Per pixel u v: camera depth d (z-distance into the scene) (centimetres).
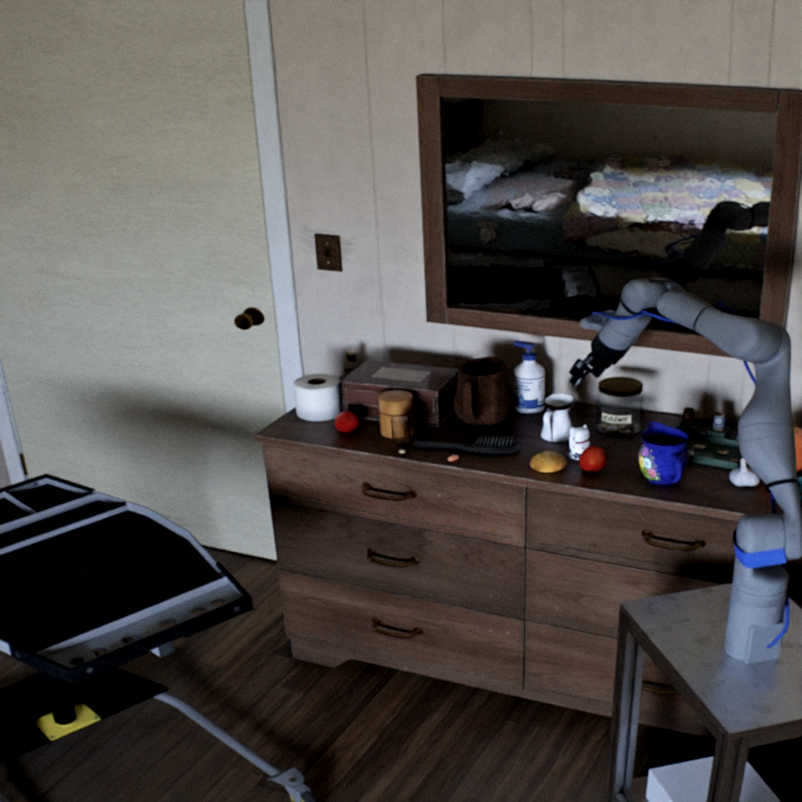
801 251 266.5
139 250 343.3
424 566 294.8
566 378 307.0
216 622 235.4
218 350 349.2
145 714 311.7
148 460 382.8
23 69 329.1
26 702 296.7
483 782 283.5
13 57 328.5
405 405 286.6
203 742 300.6
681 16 252.1
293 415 305.0
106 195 338.6
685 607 235.2
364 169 301.4
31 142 340.4
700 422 293.1
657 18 254.4
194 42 303.3
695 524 257.8
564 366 305.5
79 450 393.8
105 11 309.4
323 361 335.6
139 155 327.3
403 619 306.4
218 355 350.1
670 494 259.5
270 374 345.7
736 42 250.1
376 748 296.6
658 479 261.9
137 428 377.9
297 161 308.1
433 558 292.4
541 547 277.6
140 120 321.6
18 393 392.8
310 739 300.7
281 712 311.2
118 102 321.7
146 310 353.0
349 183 305.1
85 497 281.8
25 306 372.5
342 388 299.2
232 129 311.4
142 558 258.6
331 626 318.3
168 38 305.8
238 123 309.8
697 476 266.8
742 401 290.1
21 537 268.6
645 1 253.6
